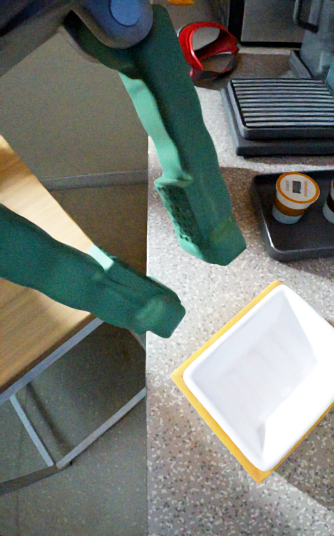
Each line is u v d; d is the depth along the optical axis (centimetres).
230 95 38.2
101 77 105.2
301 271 27.9
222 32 46.9
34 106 113.9
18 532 82.2
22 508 87.2
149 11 6.7
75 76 103.9
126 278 9.6
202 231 10.8
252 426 19.6
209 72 43.1
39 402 106.1
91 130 127.3
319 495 18.7
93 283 9.0
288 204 27.3
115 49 7.2
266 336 22.8
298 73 43.4
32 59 95.9
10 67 7.4
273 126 35.3
